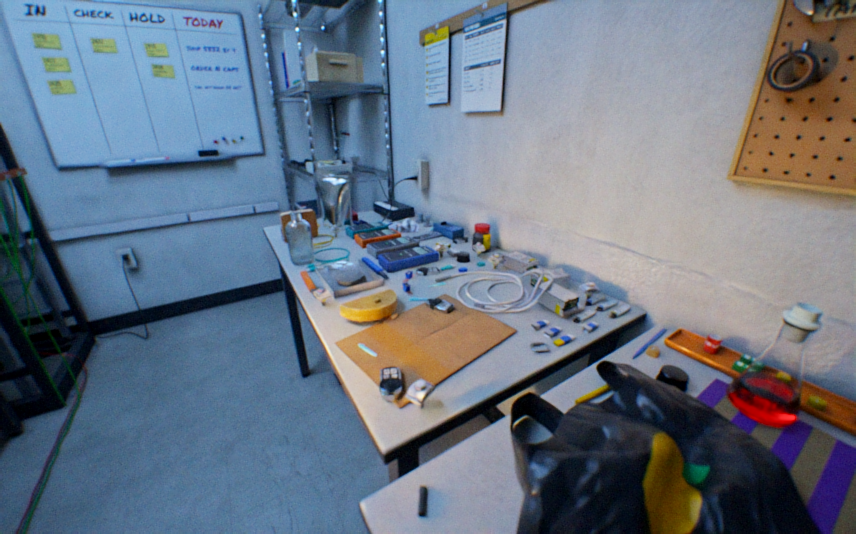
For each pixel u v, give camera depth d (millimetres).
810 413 460
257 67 1964
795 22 445
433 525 346
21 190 1523
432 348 616
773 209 524
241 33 1858
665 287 693
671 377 511
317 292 752
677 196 640
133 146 1772
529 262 937
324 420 1392
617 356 595
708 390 507
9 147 1469
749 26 500
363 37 1647
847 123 425
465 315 721
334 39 1981
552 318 714
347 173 1236
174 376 1635
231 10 1811
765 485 334
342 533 997
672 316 693
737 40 516
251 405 1467
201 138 1924
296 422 1382
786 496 329
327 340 649
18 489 1092
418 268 940
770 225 531
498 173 1046
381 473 1176
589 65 731
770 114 489
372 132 1789
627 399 465
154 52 1691
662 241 680
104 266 1879
